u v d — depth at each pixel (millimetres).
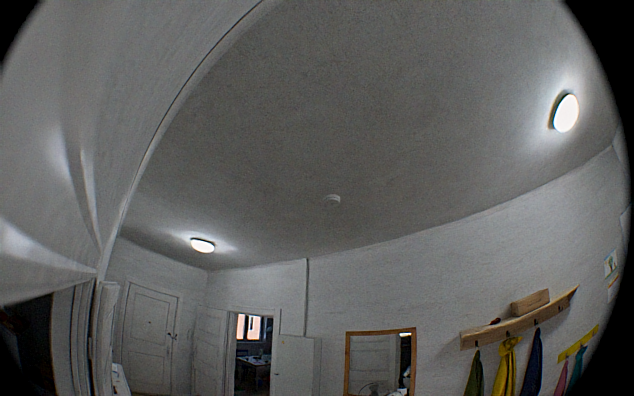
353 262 2014
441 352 1064
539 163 731
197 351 2678
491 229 1230
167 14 85
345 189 1176
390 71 565
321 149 917
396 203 1280
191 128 810
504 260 1046
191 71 495
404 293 1538
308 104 717
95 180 179
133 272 2557
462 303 1160
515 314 718
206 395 2095
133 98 167
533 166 773
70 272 117
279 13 426
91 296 390
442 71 515
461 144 787
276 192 1233
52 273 63
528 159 740
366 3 377
